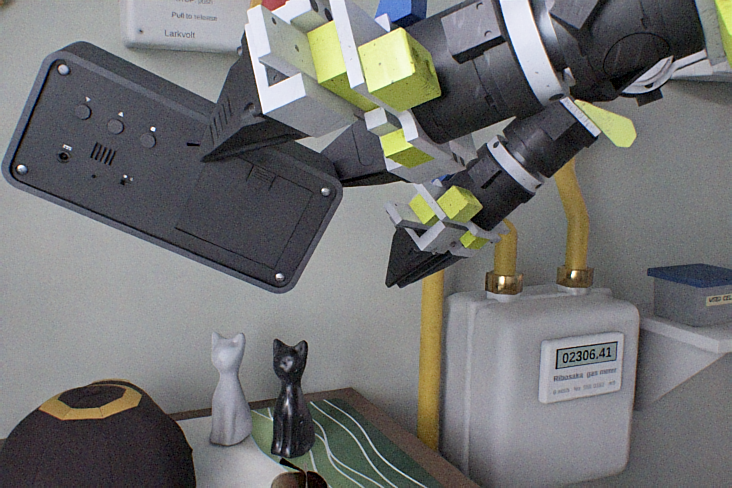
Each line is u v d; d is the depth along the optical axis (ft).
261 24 0.917
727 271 3.554
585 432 3.040
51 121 1.152
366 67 0.976
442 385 3.228
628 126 1.959
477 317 2.970
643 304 3.822
